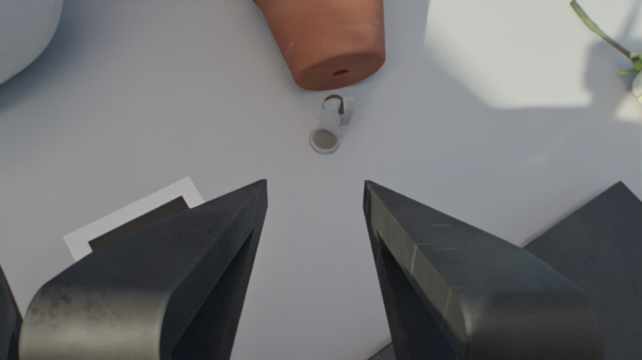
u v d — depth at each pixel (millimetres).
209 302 115
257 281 327
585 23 467
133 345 70
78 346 70
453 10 459
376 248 131
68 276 77
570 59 452
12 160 339
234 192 128
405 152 386
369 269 341
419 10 453
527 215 377
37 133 350
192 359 105
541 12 473
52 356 71
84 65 378
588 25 464
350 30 334
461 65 432
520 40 454
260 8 398
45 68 372
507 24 460
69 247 319
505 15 465
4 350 170
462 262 85
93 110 363
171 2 416
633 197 365
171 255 87
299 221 349
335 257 341
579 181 397
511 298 73
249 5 427
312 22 335
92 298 72
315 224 350
